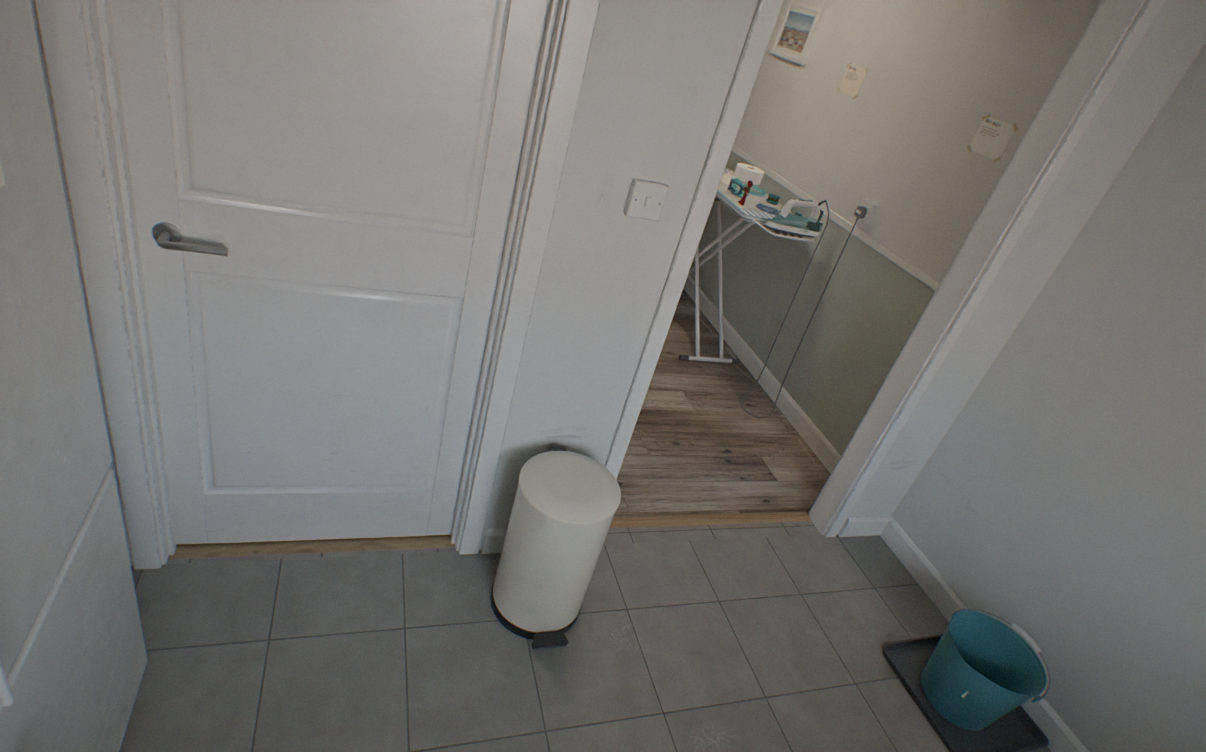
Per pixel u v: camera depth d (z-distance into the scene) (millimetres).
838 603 2253
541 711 1661
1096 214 1945
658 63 1356
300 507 1828
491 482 1875
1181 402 1718
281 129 1285
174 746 1390
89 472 1071
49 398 912
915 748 1849
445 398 1762
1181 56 1720
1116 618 1831
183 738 1407
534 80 1363
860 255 2851
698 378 3353
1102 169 1869
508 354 1643
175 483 1672
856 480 2399
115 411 1439
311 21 1199
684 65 1373
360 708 1553
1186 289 1723
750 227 3669
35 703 929
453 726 1574
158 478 1614
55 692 994
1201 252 1697
